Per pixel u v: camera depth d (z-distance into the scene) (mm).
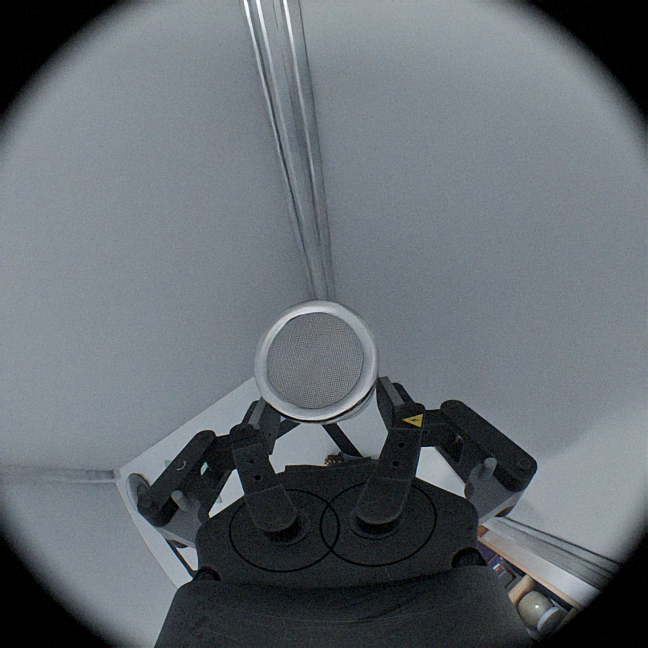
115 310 166
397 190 128
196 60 53
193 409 425
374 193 148
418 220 131
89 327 147
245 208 196
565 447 78
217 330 305
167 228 156
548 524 94
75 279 109
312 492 59
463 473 67
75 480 208
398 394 111
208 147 124
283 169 174
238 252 233
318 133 142
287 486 62
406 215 137
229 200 178
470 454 65
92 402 200
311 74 88
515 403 128
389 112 83
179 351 280
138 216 127
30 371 90
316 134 142
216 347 331
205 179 146
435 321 182
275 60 69
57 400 139
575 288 54
